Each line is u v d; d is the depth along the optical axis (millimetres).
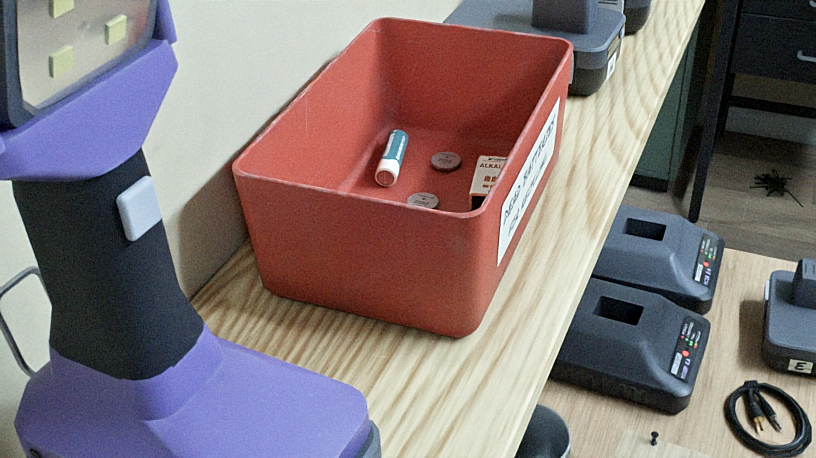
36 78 245
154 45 289
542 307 497
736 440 897
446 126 633
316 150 551
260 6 521
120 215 285
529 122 489
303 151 535
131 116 281
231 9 494
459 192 583
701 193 2536
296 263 485
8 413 400
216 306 509
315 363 470
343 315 499
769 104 2833
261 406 333
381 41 612
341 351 477
